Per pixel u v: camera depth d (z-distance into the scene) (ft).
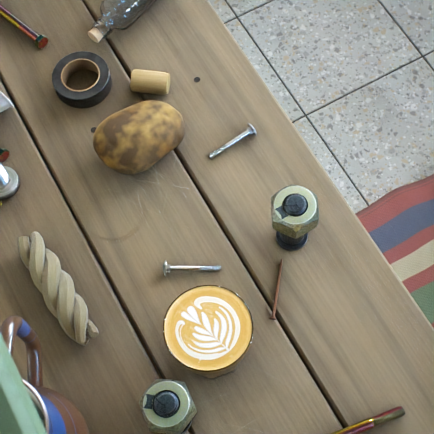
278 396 2.451
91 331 2.481
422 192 5.564
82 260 2.641
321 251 2.621
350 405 2.432
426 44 6.056
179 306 2.305
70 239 2.670
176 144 2.688
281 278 2.592
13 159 2.791
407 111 5.847
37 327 2.561
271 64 6.044
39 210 2.714
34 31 2.950
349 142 5.769
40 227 2.691
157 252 2.642
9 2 3.046
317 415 2.425
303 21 6.176
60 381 2.493
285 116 2.815
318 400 2.442
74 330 2.487
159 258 2.634
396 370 2.466
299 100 5.915
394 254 5.414
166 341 2.267
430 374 2.458
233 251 2.638
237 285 2.589
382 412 2.420
